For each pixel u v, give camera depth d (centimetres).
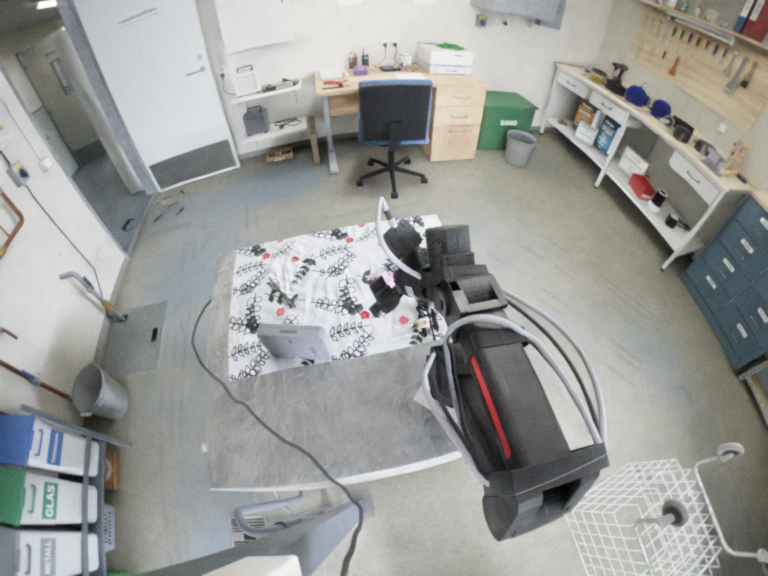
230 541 93.6
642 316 162.9
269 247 77.9
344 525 56.3
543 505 22.7
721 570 62.9
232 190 232.8
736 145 114.7
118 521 87.1
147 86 160.3
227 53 170.8
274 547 22.4
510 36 212.8
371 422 53.2
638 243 203.5
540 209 219.7
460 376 41.8
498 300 33.7
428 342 62.8
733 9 81.3
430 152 241.7
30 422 58.2
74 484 68.6
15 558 29.7
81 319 127.9
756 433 103.2
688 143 143.9
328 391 56.5
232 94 202.6
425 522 104.8
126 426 118.1
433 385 37.3
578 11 188.3
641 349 149.1
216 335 62.6
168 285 174.7
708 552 71.5
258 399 54.8
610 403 131.7
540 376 143.4
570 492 23.6
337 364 59.8
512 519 19.8
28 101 181.9
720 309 155.2
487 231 202.8
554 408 133.0
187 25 138.5
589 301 170.1
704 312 160.7
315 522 43.3
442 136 228.6
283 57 197.1
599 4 179.5
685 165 143.1
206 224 208.6
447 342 36.6
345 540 99.4
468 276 37.0
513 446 23.2
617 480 107.2
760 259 108.6
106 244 160.8
